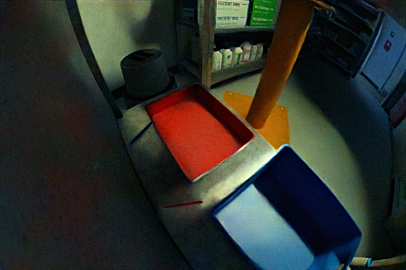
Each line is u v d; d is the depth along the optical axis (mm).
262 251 343
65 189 125
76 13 230
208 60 828
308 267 279
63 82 224
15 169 55
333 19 1453
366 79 2128
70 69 287
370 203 539
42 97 131
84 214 137
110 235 164
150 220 420
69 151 176
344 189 648
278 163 437
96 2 479
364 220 482
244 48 1039
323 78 1500
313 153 819
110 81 958
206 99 692
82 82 382
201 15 507
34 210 60
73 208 122
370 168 710
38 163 93
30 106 99
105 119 554
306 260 298
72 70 303
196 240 374
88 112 355
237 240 370
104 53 775
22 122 79
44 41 138
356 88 1560
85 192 170
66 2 178
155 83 770
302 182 374
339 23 1297
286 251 332
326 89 1329
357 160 768
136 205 384
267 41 1651
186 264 415
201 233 387
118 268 122
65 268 53
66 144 174
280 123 947
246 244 361
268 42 1678
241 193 459
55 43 194
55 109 168
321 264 244
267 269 304
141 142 573
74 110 254
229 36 1289
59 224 83
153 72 716
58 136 157
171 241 477
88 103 384
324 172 734
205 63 724
